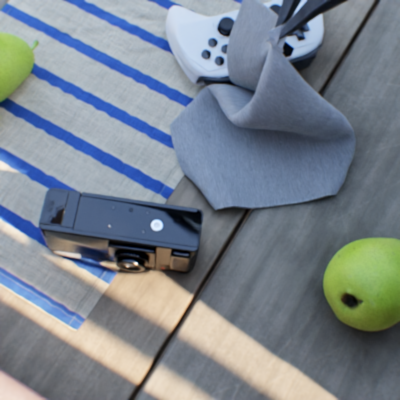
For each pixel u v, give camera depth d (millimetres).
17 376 553
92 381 553
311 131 605
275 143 653
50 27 708
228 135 655
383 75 696
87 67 688
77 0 726
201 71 643
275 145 652
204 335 572
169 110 668
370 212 627
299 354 568
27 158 640
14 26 708
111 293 586
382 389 557
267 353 567
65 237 540
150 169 639
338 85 689
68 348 564
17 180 630
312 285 595
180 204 625
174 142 645
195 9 725
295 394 553
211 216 621
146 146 650
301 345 571
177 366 560
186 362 562
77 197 544
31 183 629
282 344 571
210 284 592
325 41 713
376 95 685
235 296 588
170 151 648
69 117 661
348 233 617
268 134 656
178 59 665
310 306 586
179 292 588
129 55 696
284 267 601
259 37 572
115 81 682
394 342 574
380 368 565
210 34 652
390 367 565
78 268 594
